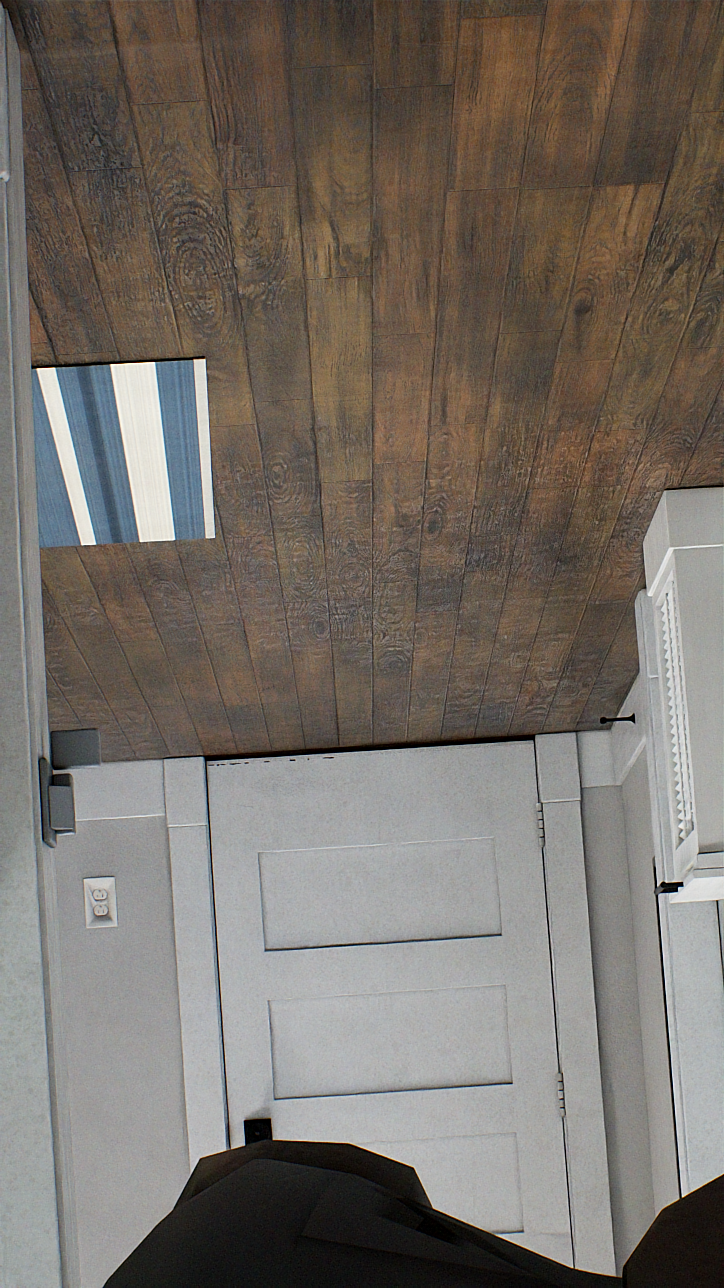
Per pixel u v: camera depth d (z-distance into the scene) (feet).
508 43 10.807
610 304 14.149
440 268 13.399
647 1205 26.747
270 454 16.476
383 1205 0.275
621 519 18.759
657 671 20.887
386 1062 26.890
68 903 26.940
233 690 23.855
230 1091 26.737
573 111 11.552
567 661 23.677
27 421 10.063
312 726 25.942
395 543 18.954
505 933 27.095
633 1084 26.922
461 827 27.235
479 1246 0.273
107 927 26.922
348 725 26.033
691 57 11.077
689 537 17.981
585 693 25.282
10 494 9.766
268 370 14.819
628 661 23.888
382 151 11.834
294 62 10.827
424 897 27.154
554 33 10.745
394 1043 26.922
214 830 27.119
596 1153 26.738
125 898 26.974
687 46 10.965
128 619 20.713
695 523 17.997
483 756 27.352
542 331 14.512
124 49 10.568
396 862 27.194
